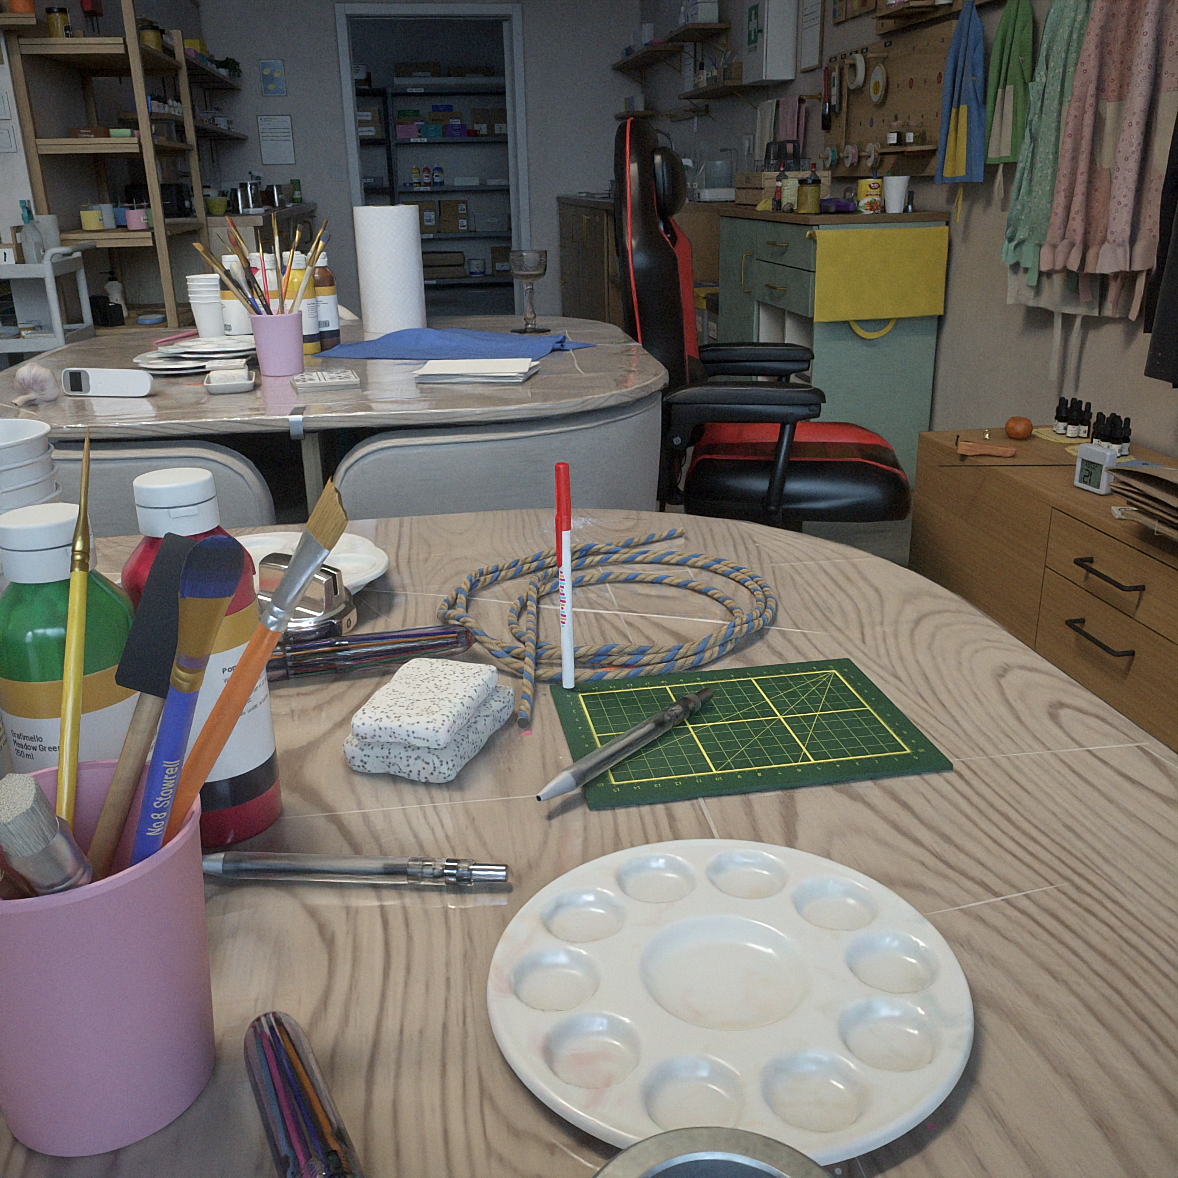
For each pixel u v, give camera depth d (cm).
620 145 226.9
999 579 248.9
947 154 331.2
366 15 737.3
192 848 33.9
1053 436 274.8
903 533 338.3
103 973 31.8
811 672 65.2
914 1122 33.8
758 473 236.8
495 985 39.5
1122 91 248.6
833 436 267.2
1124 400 272.1
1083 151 255.2
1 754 44.3
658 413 167.5
